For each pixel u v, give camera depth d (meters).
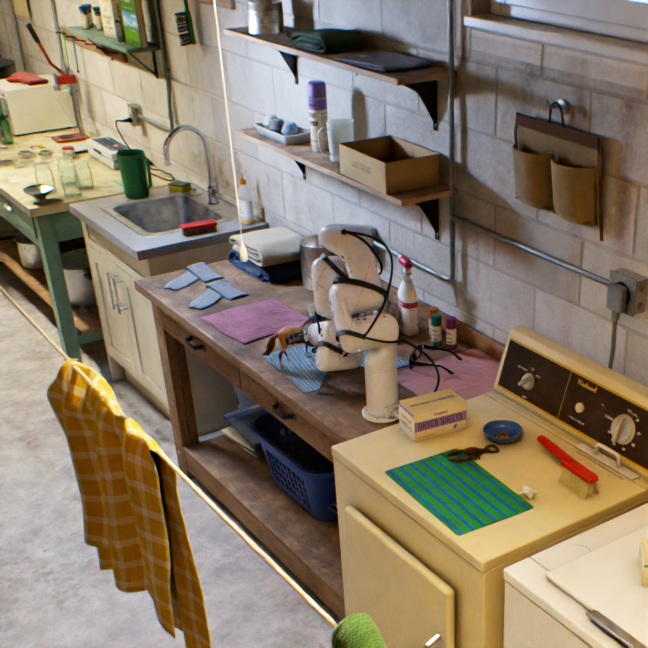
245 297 3.979
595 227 2.959
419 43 3.337
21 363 5.493
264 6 3.742
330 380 3.361
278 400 3.461
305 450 4.296
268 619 3.717
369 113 3.695
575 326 3.166
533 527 2.572
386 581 2.829
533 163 2.978
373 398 3.118
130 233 4.483
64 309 5.169
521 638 2.472
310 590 3.859
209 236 4.455
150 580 1.438
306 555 3.770
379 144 3.596
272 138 3.945
